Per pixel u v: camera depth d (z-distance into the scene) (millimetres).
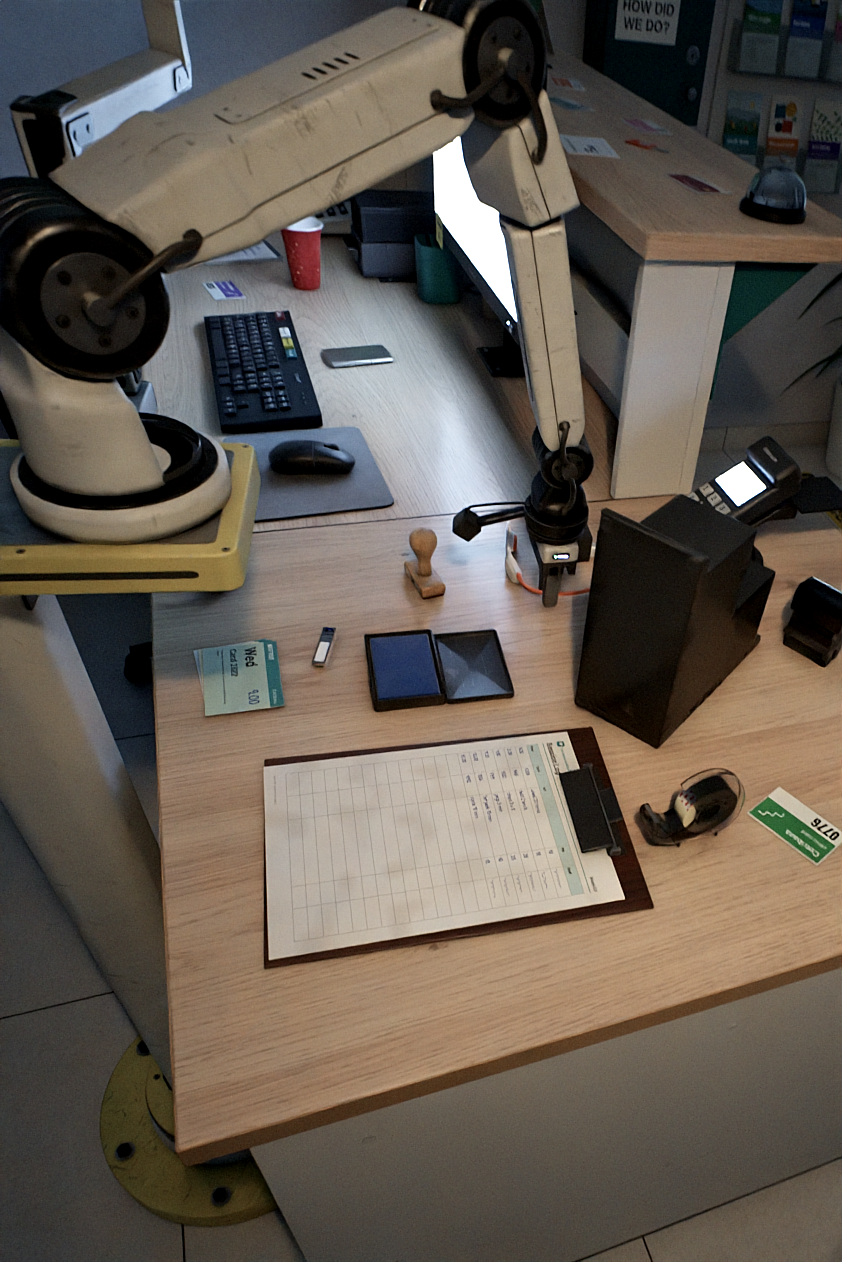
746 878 803
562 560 961
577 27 2037
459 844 782
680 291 1063
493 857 777
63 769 734
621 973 719
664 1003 704
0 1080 1295
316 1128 631
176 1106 601
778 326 2780
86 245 480
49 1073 1311
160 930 930
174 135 503
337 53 548
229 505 625
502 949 720
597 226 1366
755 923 770
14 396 524
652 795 860
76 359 510
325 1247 815
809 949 758
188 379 1341
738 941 755
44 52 1747
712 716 951
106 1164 1235
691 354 1128
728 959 741
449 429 1330
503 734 892
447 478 1229
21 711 682
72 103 640
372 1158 706
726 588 831
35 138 622
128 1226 1185
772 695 988
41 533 574
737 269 1082
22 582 568
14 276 467
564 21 2020
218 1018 648
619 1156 943
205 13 1792
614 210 1048
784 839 839
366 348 1479
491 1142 776
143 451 557
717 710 959
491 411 1390
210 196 504
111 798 792
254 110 516
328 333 1523
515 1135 785
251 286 1630
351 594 1020
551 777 853
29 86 1773
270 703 876
